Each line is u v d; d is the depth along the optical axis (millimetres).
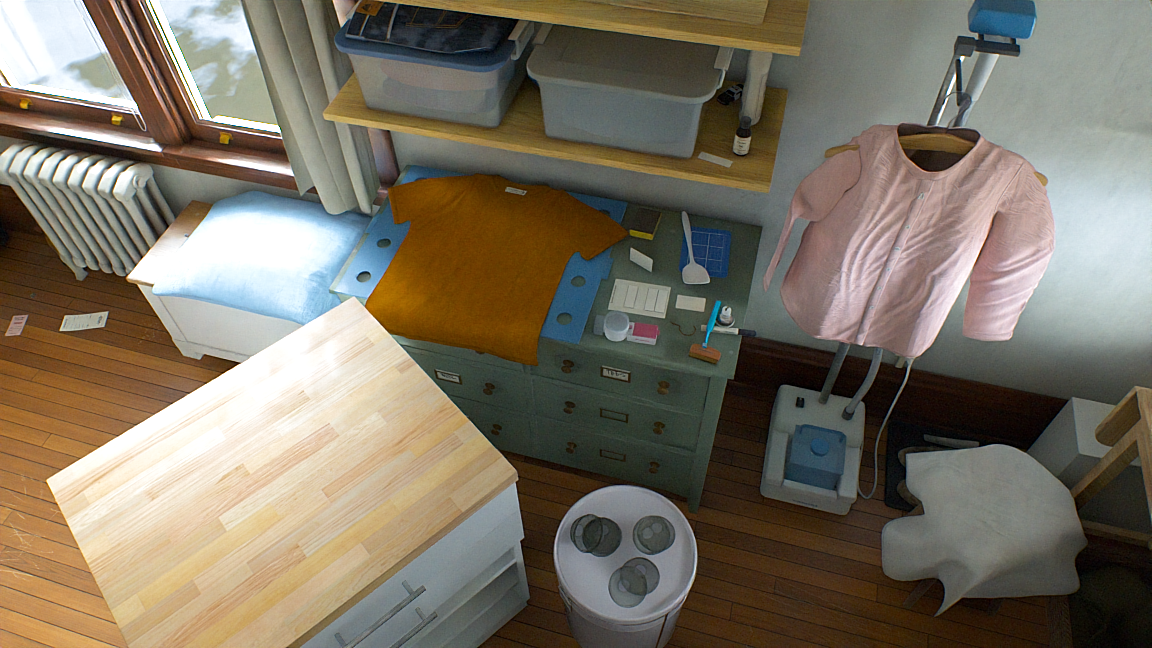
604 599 2006
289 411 1776
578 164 2340
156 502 1644
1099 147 1846
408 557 1567
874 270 1861
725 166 1781
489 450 1699
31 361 3060
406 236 2282
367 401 1787
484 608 2122
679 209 2362
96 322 3173
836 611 2378
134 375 3004
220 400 1800
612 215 2314
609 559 2072
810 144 2064
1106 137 1823
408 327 2106
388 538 1580
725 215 2329
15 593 2482
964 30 1733
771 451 2544
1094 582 2298
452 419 1751
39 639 2390
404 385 1812
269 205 2736
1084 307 2210
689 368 1983
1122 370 2345
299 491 1651
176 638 1468
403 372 1834
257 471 1683
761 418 2808
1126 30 1637
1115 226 1990
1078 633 2253
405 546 1569
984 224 1715
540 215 2309
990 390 2554
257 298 2517
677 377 2052
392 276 2184
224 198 2952
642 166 1794
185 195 3007
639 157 1810
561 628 2371
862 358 2627
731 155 1805
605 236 2255
